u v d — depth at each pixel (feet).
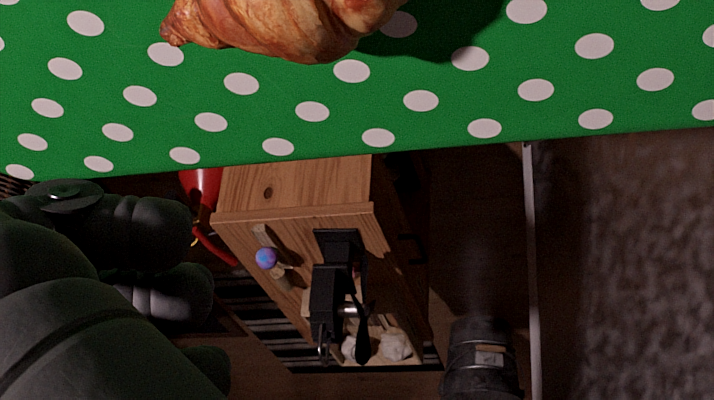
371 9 0.999
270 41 1.013
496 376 8.000
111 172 1.586
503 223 6.691
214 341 9.586
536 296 3.822
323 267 4.074
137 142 1.488
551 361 3.586
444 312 8.371
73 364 0.213
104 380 0.211
